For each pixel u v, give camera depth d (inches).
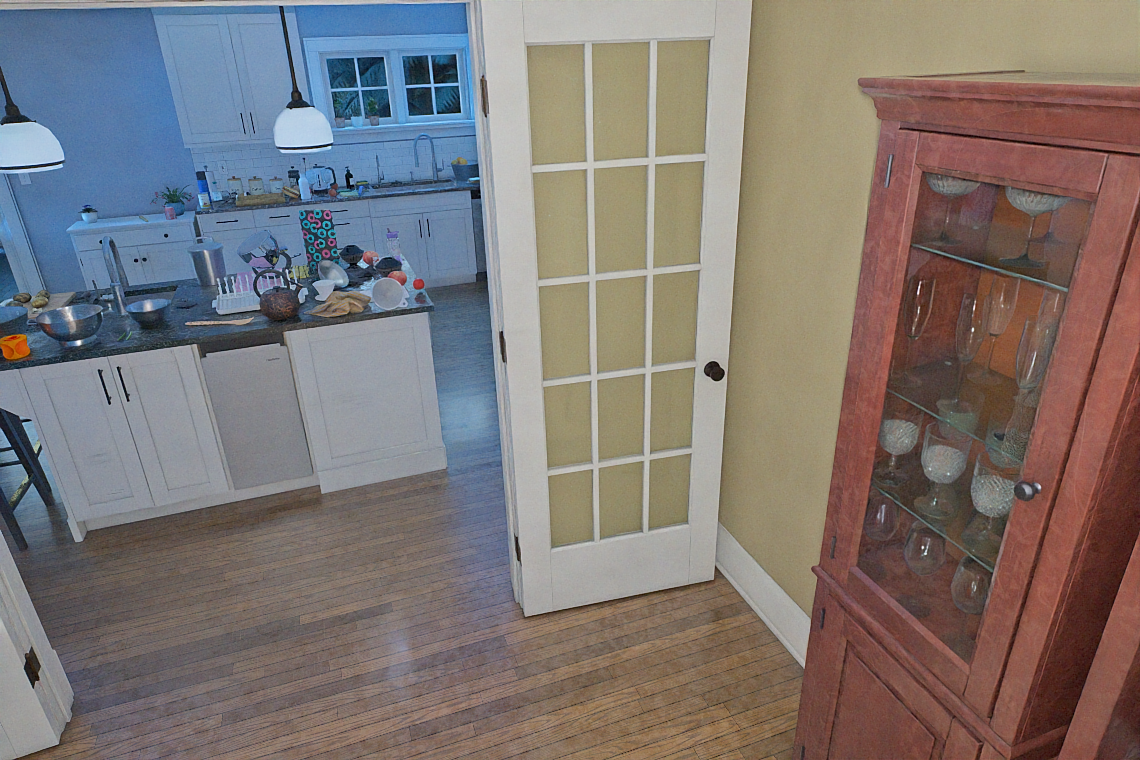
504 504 139.77
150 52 231.08
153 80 234.16
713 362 100.80
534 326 92.48
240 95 232.67
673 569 114.64
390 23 250.58
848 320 81.84
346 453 144.46
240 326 129.44
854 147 76.43
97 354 120.80
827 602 70.85
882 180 55.34
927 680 59.22
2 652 85.79
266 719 96.02
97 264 235.19
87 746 93.09
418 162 264.12
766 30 86.91
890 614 62.39
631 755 89.43
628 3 79.94
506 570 122.00
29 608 92.02
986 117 45.78
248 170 252.94
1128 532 46.88
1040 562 47.90
